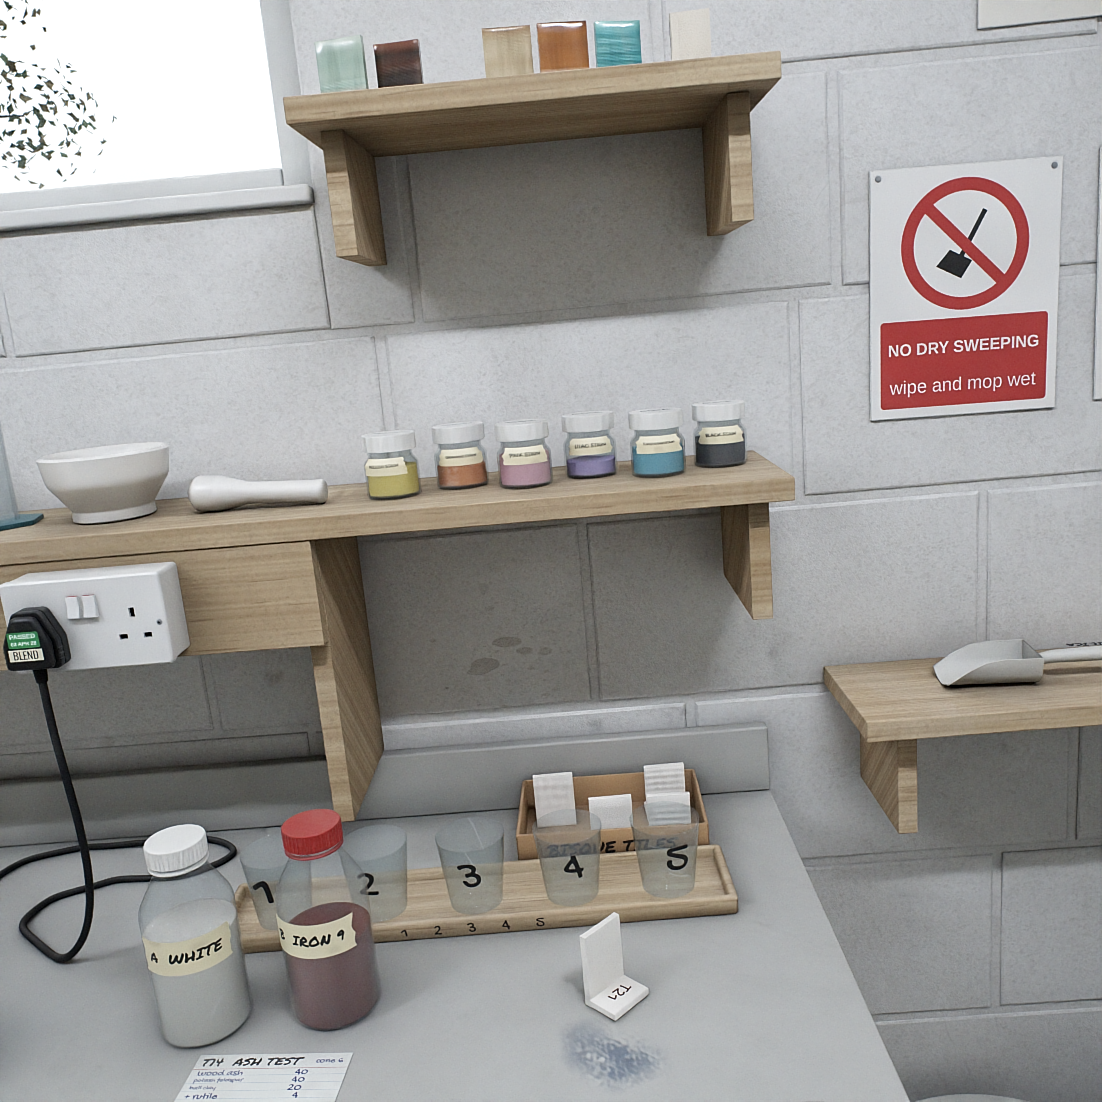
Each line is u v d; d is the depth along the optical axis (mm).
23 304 1072
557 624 1145
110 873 1106
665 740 1151
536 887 995
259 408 1094
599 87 833
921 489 1111
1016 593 1133
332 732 985
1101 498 1109
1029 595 1134
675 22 852
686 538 1122
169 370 1086
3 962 957
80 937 931
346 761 992
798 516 1116
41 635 870
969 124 1025
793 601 1137
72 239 1056
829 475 1105
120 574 888
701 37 852
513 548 1126
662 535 1121
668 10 1004
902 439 1096
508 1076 755
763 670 1155
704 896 955
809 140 1030
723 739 1150
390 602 1141
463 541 1124
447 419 1095
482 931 933
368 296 1067
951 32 1006
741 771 1159
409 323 1076
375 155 1020
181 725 1177
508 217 1048
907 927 1227
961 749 1175
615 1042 781
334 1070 776
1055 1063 1268
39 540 922
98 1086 782
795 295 1066
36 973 935
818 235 1050
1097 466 1101
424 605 1141
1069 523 1115
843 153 1032
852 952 1235
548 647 1151
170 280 1065
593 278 1061
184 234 1054
